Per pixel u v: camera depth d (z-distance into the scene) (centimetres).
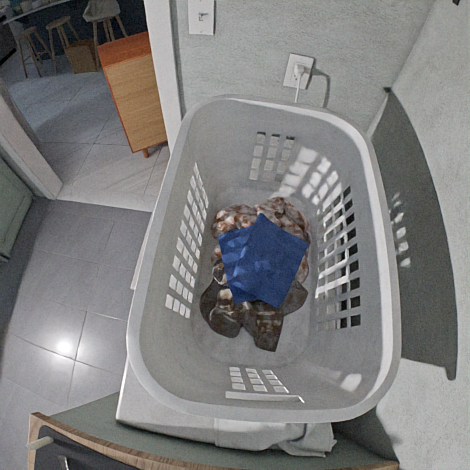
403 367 44.9
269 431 45.3
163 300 39.3
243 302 56.2
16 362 119.7
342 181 54.8
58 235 155.5
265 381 41.2
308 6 47.1
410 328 46.3
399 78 57.3
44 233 155.6
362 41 52.1
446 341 34.6
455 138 37.3
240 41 60.4
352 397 30.3
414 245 50.5
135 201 167.2
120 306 139.8
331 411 27.7
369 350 35.7
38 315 133.4
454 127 37.3
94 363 125.6
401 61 53.2
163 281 39.0
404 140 57.0
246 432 46.0
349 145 51.2
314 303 58.1
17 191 143.1
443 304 37.9
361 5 42.5
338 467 36.7
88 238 155.6
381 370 31.0
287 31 55.2
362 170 47.2
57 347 126.9
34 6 162.4
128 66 109.5
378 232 40.0
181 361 40.8
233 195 71.3
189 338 52.6
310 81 68.6
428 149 46.8
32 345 125.5
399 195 58.8
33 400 111.6
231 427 47.2
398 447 35.8
